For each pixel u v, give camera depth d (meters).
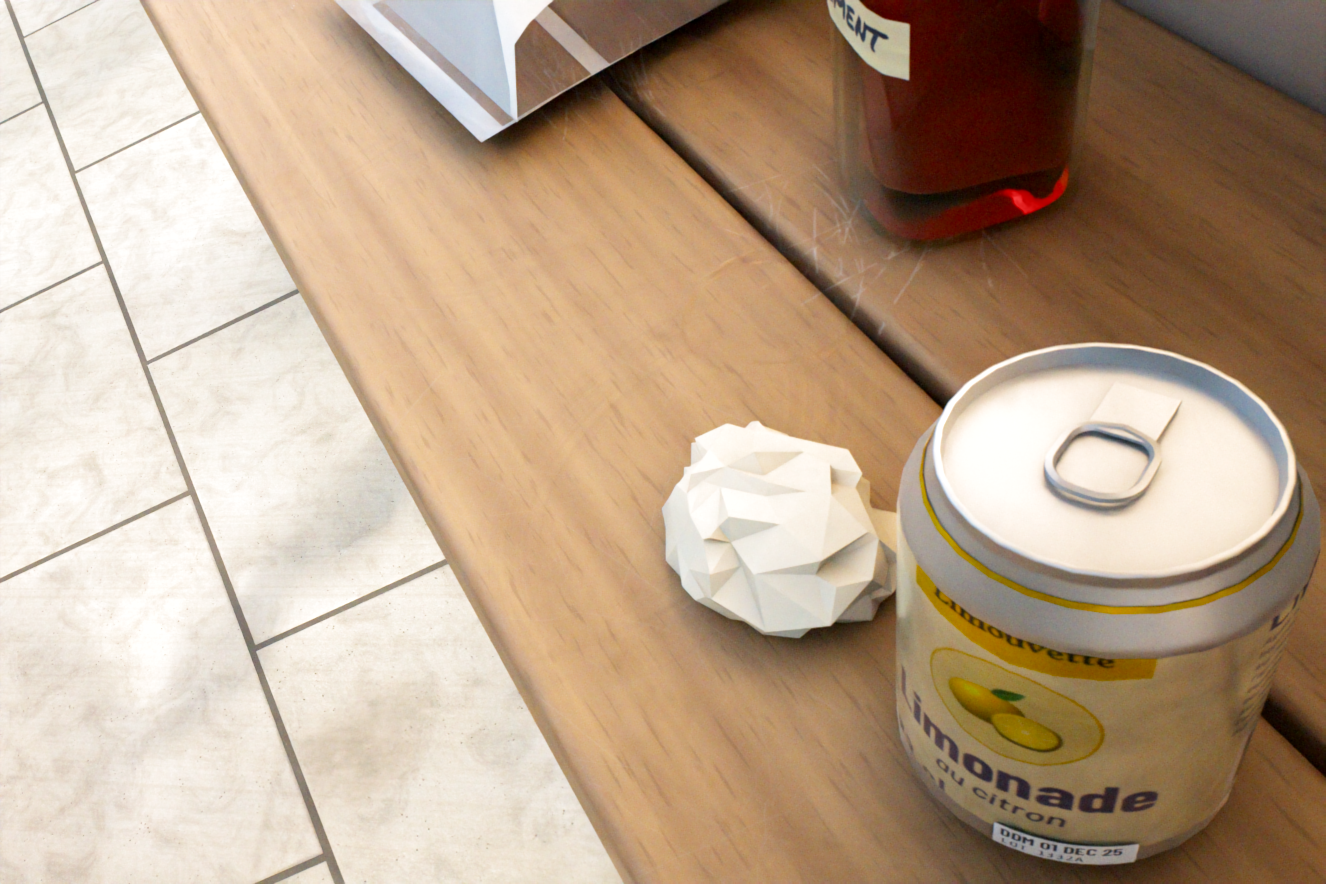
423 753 1.581
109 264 2.424
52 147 2.748
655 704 0.370
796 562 0.352
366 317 0.510
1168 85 0.441
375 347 0.498
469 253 0.512
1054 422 0.259
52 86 2.906
